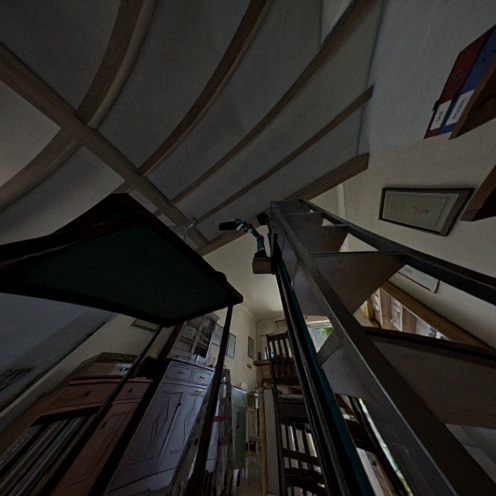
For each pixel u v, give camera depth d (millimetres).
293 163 1884
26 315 3266
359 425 1660
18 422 1561
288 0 1341
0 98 1822
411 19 1248
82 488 1575
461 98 912
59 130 1817
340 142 1768
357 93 1572
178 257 591
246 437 3552
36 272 650
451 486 173
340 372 388
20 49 1623
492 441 1466
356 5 1310
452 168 1231
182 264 620
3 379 3019
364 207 2095
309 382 393
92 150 1804
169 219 2509
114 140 1869
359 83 1542
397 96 1360
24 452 1455
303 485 1348
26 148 2043
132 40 1425
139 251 573
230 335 4099
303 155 1831
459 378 283
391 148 1489
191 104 1613
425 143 1290
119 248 564
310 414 440
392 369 221
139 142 1847
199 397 2396
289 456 1313
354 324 265
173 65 1503
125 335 2183
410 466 1551
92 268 640
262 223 1071
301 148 1717
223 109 1612
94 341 1977
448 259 1548
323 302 318
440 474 177
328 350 324
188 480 2461
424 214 1477
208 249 2713
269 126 1671
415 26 1234
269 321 5666
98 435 1648
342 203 2545
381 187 1720
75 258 601
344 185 2301
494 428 411
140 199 2299
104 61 1500
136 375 1920
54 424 1530
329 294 320
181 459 1916
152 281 707
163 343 2523
